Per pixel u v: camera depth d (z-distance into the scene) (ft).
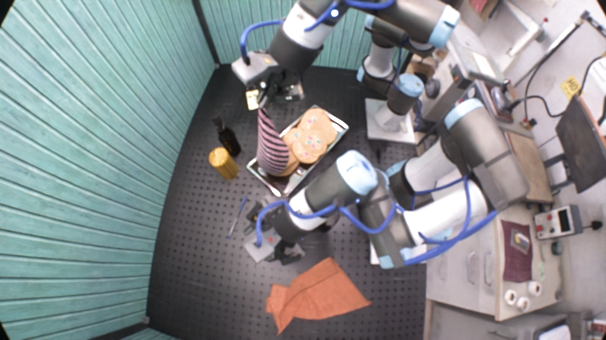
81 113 0.927
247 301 1.720
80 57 0.806
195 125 2.449
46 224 0.698
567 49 1.825
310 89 2.701
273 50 0.865
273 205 1.042
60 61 0.671
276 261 1.880
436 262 3.826
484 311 2.169
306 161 2.091
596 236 1.423
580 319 1.161
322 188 0.926
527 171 2.151
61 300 0.708
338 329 1.637
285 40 0.795
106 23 0.913
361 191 0.862
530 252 2.087
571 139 1.581
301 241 1.960
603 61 1.204
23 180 0.556
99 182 1.159
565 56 1.907
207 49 2.524
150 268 1.760
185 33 1.932
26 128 0.550
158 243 1.876
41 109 0.625
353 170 0.828
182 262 1.822
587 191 1.692
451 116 0.894
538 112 2.787
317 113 2.351
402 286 1.792
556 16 1.841
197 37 2.199
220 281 1.778
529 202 2.321
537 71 2.660
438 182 4.276
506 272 2.000
